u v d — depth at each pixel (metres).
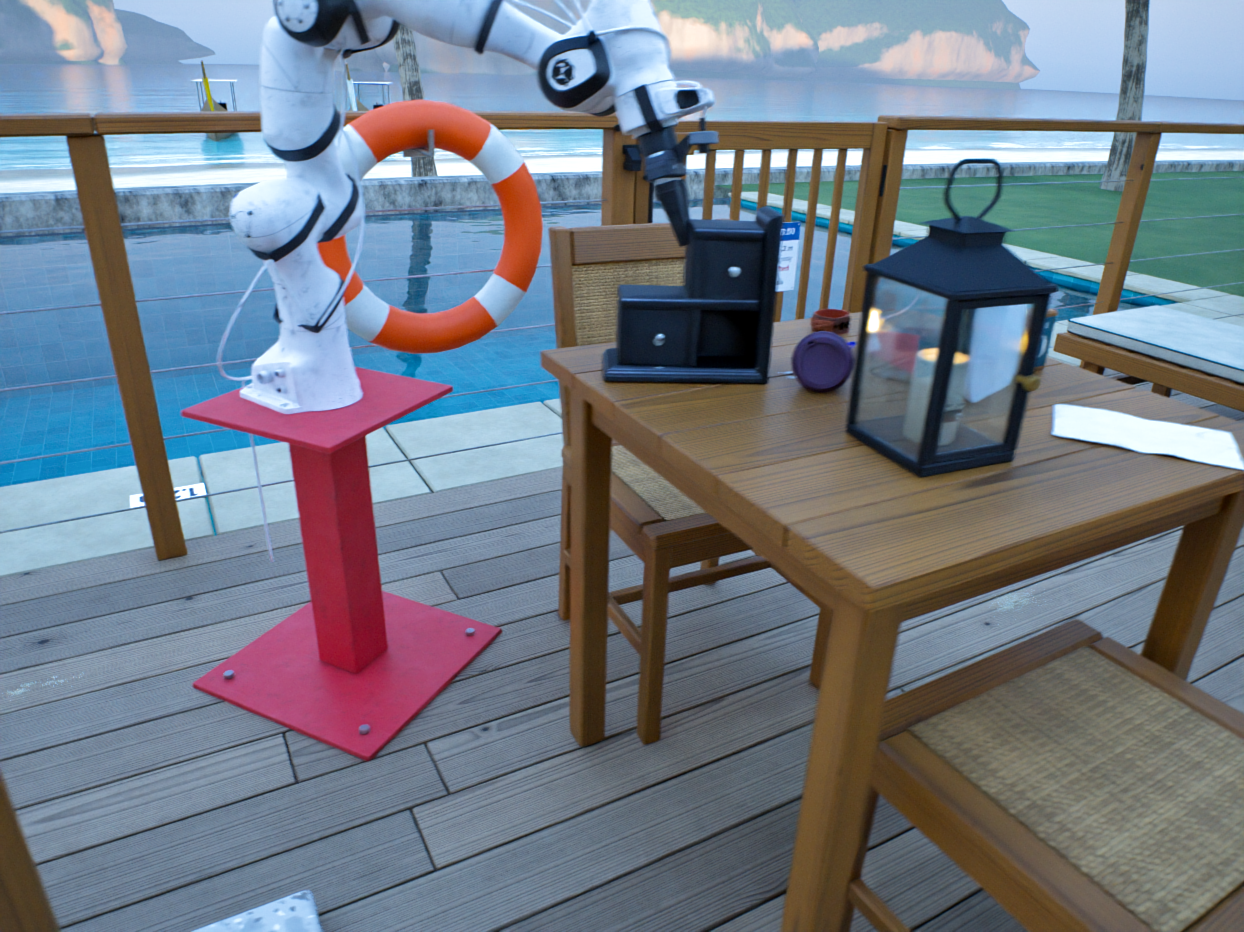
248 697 1.690
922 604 0.873
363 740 1.593
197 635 1.886
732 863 1.382
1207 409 3.425
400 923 1.265
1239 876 0.838
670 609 2.037
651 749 1.613
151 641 1.861
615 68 1.148
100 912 1.260
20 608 1.954
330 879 1.330
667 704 1.730
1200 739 1.018
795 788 1.533
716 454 1.000
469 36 1.235
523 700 1.728
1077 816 0.906
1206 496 0.978
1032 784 0.948
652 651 1.534
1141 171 3.474
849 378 1.267
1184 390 2.816
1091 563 2.285
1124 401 1.213
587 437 1.347
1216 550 1.128
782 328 1.506
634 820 1.457
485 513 2.446
